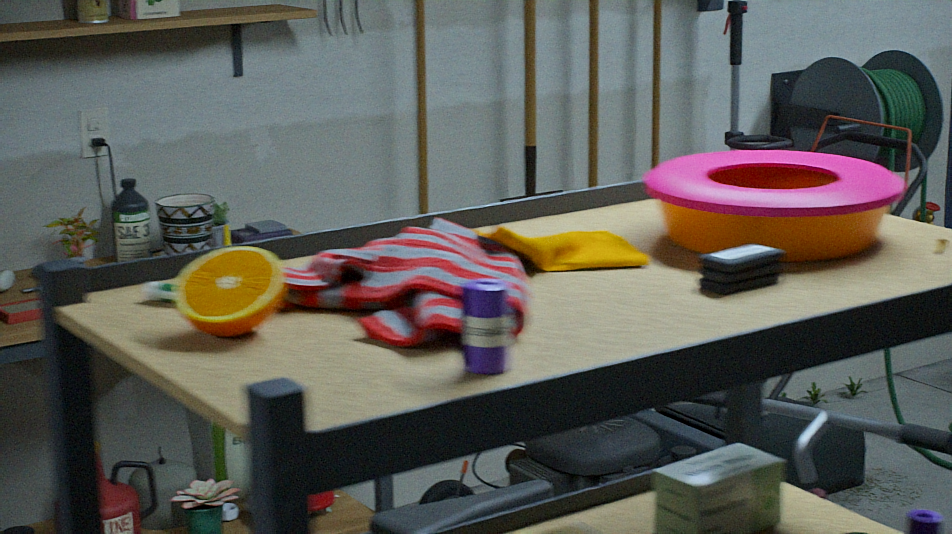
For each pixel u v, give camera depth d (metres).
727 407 1.739
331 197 4.273
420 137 4.319
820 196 1.344
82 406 1.297
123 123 3.910
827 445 4.402
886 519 4.471
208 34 3.986
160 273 1.341
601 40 4.668
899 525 4.431
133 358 1.146
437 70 4.377
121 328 1.211
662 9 4.770
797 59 5.116
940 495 4.628
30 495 3.969
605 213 1.563
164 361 1.132
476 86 4.458
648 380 1.135
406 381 1.084
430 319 1.144
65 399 1.287
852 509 4.540
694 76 4.892
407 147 4.373
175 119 3.983
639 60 4.761
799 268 1.355
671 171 1.450
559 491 4.035
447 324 1.142
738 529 1.580
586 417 1.109
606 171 4.775
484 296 1.079
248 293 1.174
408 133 4.366
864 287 1.295
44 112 3.796
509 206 1.527
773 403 2.604
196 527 3.816
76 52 3.809
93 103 3.858
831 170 1.462
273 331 1.198
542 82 4.581
